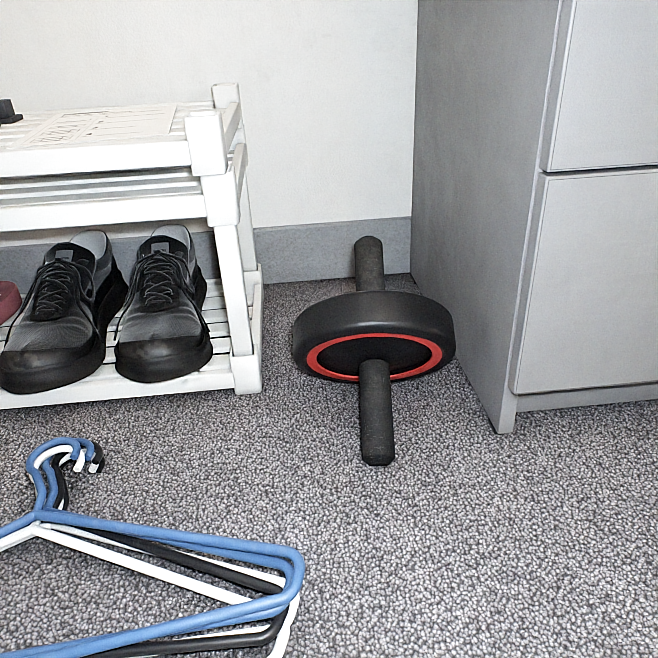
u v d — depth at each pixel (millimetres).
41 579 445
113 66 744
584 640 383
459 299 651
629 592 412
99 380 631
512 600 411
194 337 628
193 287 705
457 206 628
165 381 629
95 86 754
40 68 737
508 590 418
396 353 558
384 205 876
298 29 742
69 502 515
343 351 557
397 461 542
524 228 455
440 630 393
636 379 519
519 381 507
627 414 587
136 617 413
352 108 799
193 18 725
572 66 375
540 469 524
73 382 610
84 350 633
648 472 514
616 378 516
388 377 556
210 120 488
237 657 384
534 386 512
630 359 506
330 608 412
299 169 835
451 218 655
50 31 717
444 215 683
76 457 508
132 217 532
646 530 459
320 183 849
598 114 393
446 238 683
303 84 777
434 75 674
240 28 735
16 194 571
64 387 622
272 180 840
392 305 506
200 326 663
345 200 866
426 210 769
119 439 589
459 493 503
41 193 572
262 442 575
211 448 570
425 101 725
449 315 550
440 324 525
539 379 508
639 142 406
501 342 528
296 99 786
